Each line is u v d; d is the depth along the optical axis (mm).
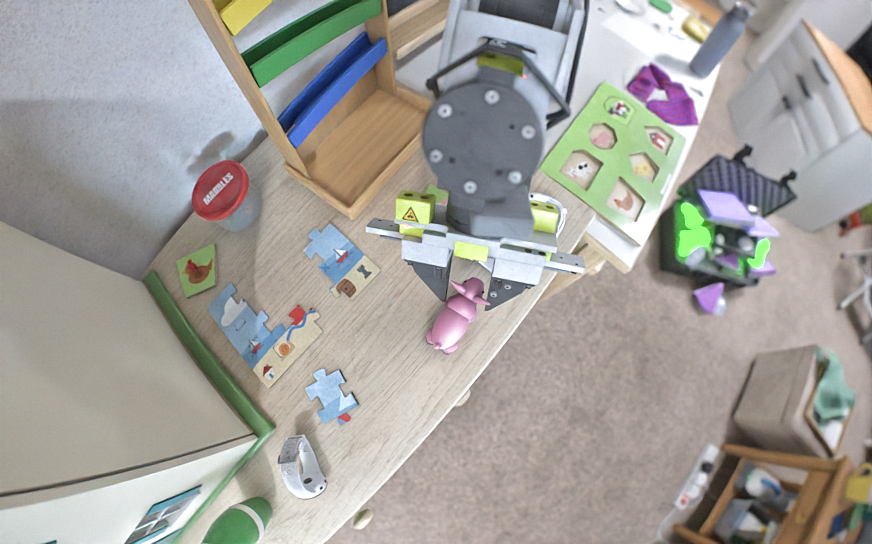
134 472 151
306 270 408
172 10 238
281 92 456
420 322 390
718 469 978
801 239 1293
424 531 960
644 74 602
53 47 152
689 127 586
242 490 324
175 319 374
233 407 345
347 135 458
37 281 177
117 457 146
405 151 430
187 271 399
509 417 1085
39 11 117
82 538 110
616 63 635
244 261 411
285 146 360
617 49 652
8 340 114
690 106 576
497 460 1040
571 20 158
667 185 527
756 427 888
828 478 454
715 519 784
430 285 342
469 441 1061
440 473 1027
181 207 430
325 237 418
